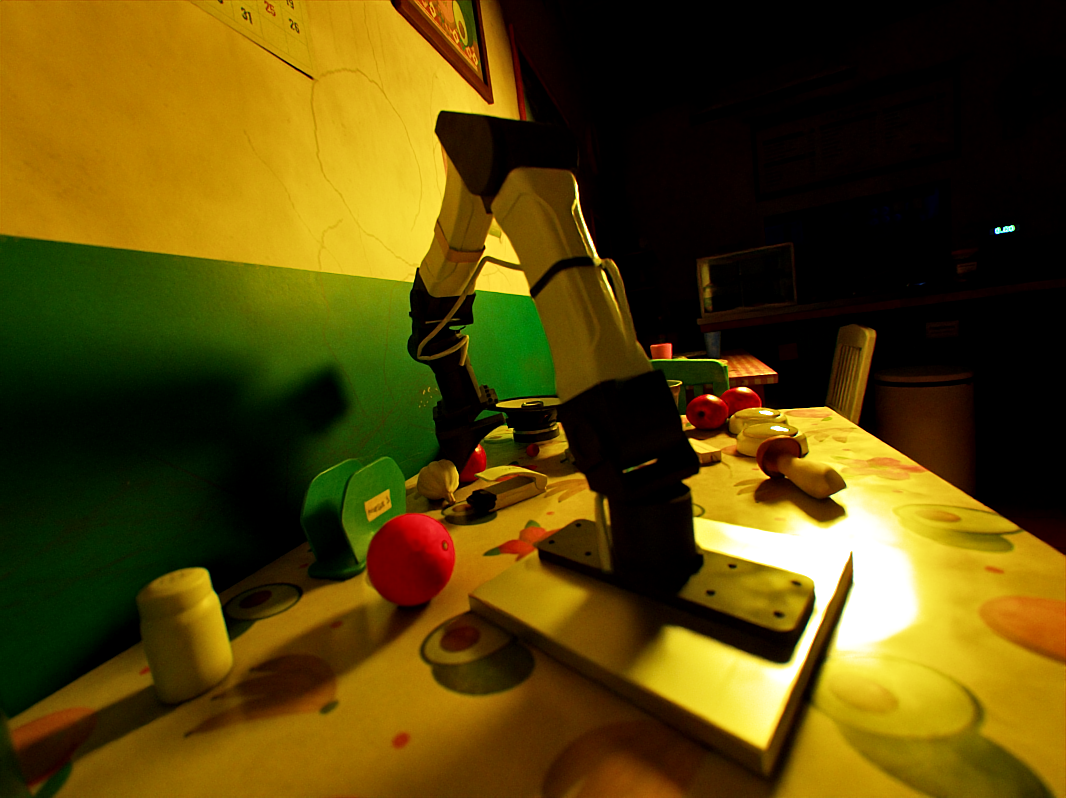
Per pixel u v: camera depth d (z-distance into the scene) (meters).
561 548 0.381
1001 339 2.501
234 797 0.224
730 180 4.102
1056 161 3.283
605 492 0.317
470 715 0.254
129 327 0.411
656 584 0.310
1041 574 0.303
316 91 0.655
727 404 0.808
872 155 3.679
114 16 0.421
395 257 0.801
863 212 3.839
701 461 0.619
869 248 9.234
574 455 0.355
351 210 0.704
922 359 2.652
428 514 0.574
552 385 1.626
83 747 0.270
